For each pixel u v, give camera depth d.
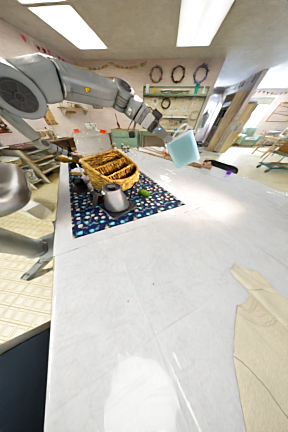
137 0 1.138
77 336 0.253
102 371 0.219
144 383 0.210
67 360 0.228
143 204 0.638
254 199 0.707
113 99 0.320
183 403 0.196
